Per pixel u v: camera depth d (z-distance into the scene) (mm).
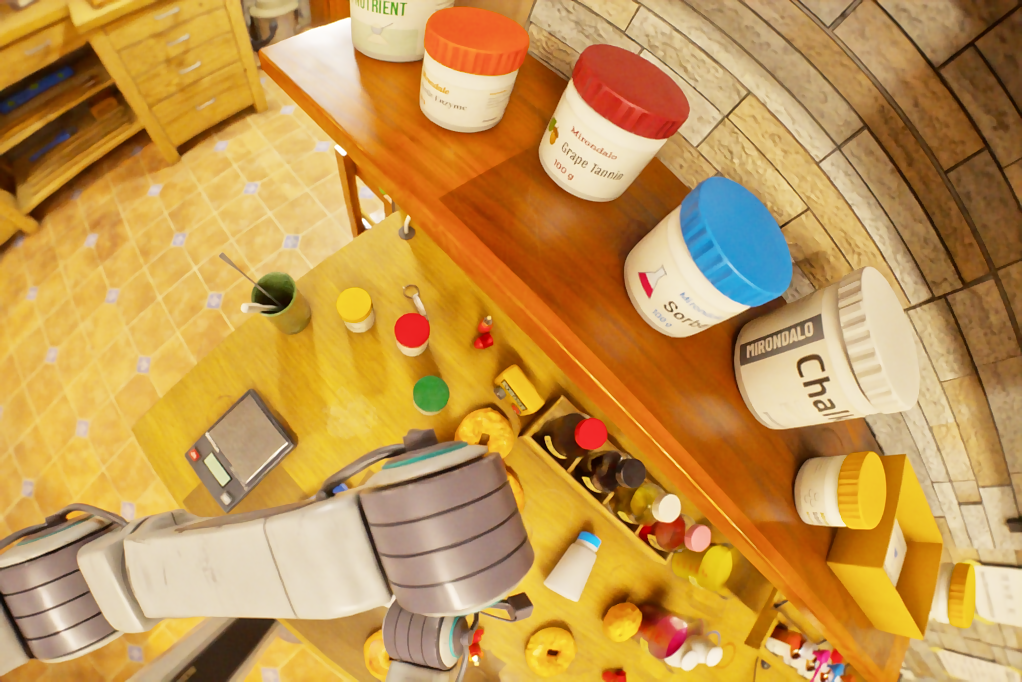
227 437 414
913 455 239
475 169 207
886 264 186
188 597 112
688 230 152
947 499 219
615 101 152
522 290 190
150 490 927
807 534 201
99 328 1001
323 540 121
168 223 1240
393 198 203
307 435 477
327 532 123
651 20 192
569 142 187
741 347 214
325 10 1692
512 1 239
